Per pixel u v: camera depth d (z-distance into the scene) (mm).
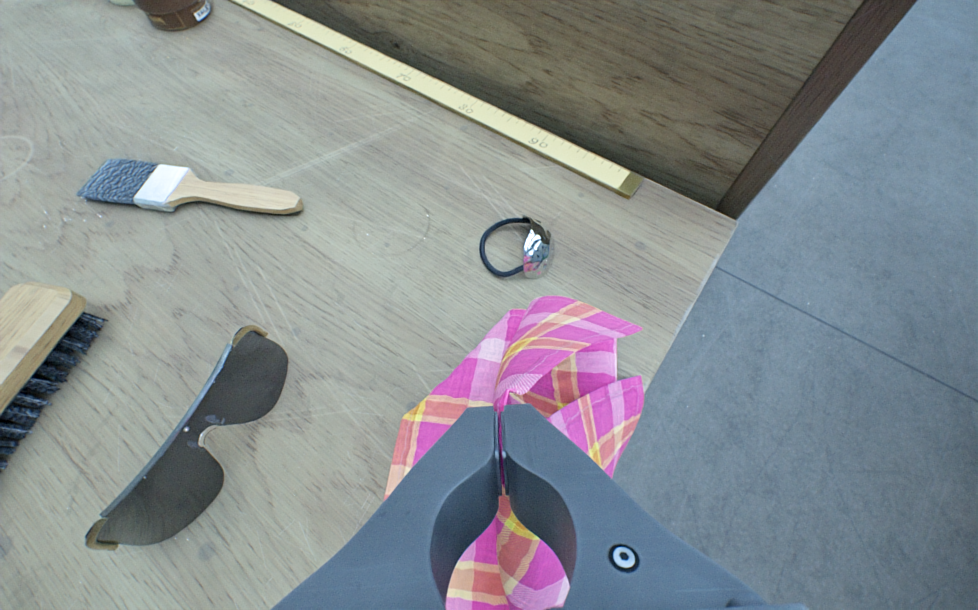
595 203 392
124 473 278
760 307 1302
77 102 465
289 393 304
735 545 991
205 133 440
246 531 262
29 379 288
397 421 294
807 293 1326
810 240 1427
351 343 323
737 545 991
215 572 251
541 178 408
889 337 1252
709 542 994
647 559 73
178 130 442
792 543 993
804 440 1108
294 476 277
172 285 349
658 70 347
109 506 215
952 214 1482
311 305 340
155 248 368
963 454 1090
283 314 336
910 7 235
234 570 252
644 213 386
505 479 107
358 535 81
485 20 413
